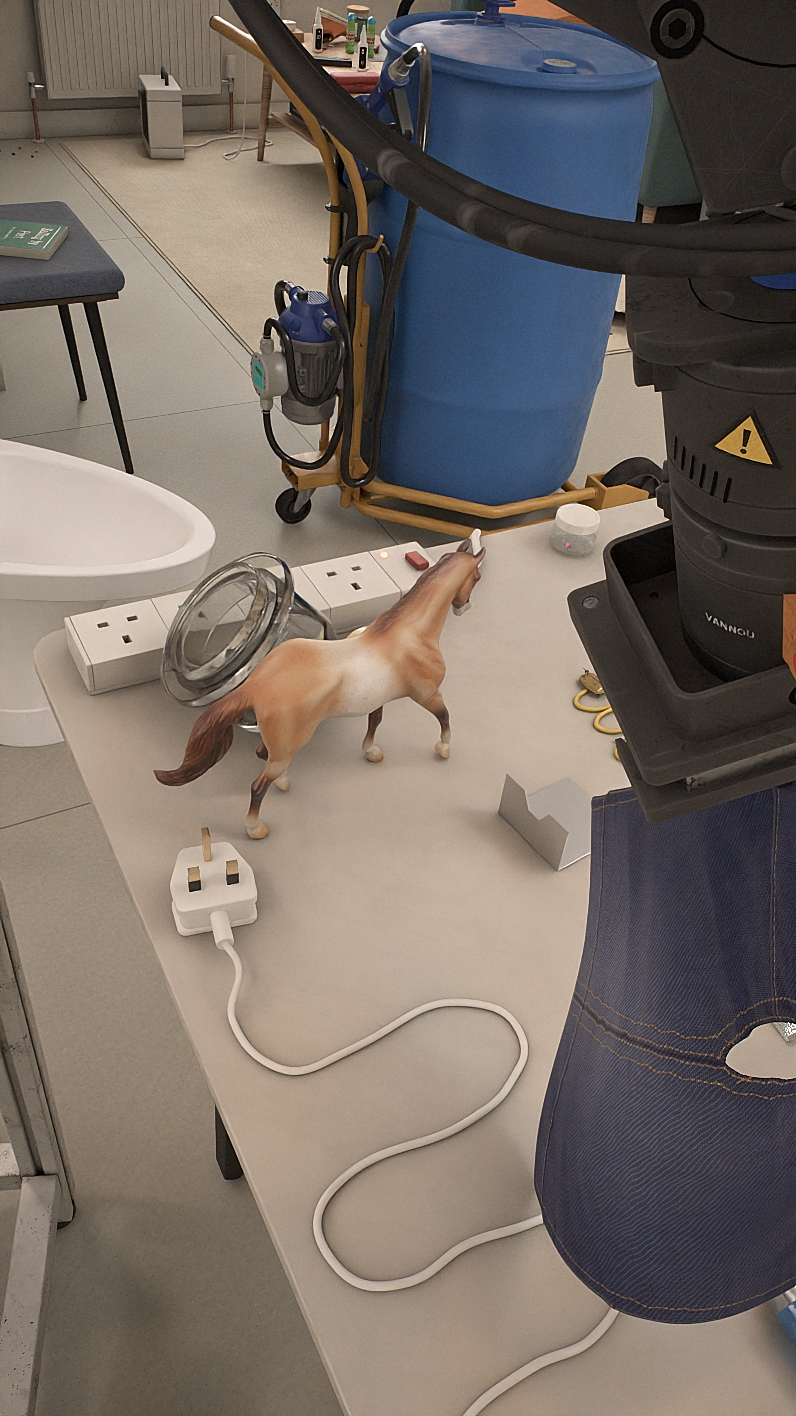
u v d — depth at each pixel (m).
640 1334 0.495
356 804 0.725
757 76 0.175
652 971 0.440
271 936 0.641
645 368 0.226
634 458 2.343
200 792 0.722
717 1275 0.432
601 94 1.804
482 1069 0.588
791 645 0.253
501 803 0.723
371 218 2.060
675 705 0.268
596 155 1.858
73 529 1.745
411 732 0.782
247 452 2.583
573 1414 0.469
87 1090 1.362
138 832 0.691
